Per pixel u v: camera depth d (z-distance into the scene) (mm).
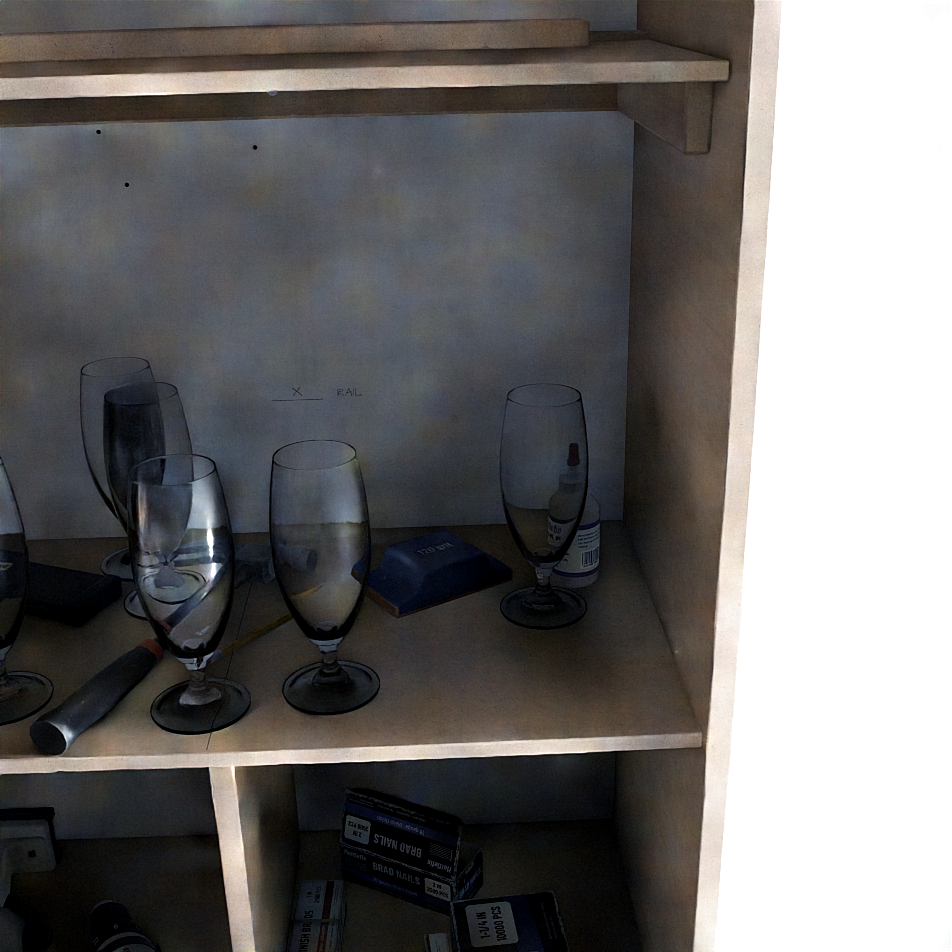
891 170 1145
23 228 1131
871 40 1100
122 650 1036
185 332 1175
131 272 1151
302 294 1166
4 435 1206
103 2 1060
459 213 1144
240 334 1178
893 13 1092
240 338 1180
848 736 1384
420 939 1235
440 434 1226
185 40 903
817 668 1348
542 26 910
